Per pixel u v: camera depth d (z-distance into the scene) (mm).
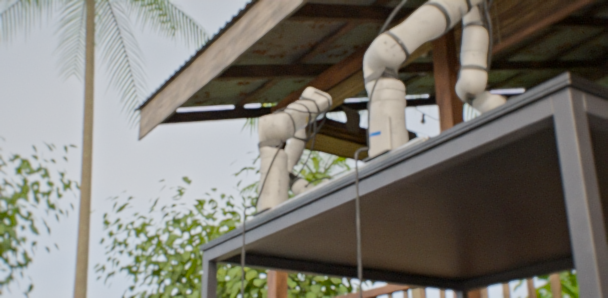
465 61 1963
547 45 6055
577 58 6823
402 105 1790
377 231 2266
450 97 3604
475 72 1938
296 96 4959
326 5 3818
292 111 2387
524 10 3340
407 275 2945
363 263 2725
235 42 3818
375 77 1835
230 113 5294
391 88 1792
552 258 2649
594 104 1314
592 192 1227
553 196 1917
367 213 2069
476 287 3012
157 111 4661
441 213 2071
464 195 1907
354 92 4423
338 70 4565
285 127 2280
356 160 1714
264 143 2278
